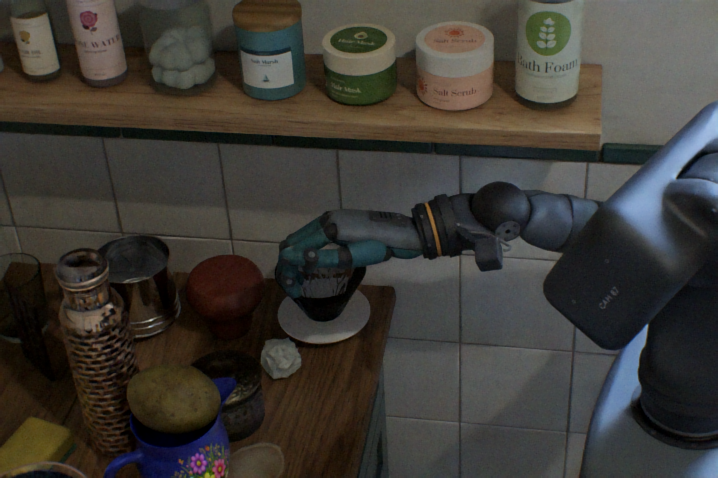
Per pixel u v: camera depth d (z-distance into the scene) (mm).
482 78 1282
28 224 1647
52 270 1666
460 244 1218
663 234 734
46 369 1475
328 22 1393
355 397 1436
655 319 840
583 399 1668
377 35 1316
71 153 1561
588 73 1348
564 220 1238
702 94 1368
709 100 1371
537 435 1725
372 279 1603
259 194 1550
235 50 1436
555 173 1455
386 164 1488
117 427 1350
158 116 1328
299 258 1181
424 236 1214
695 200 740
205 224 1595
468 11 1355
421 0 1356
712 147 791
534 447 1740
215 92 1356
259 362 1494
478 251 1142
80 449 1392
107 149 1547
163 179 1561
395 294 1606
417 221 1218
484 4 1346
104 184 1583
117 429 1352
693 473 842
